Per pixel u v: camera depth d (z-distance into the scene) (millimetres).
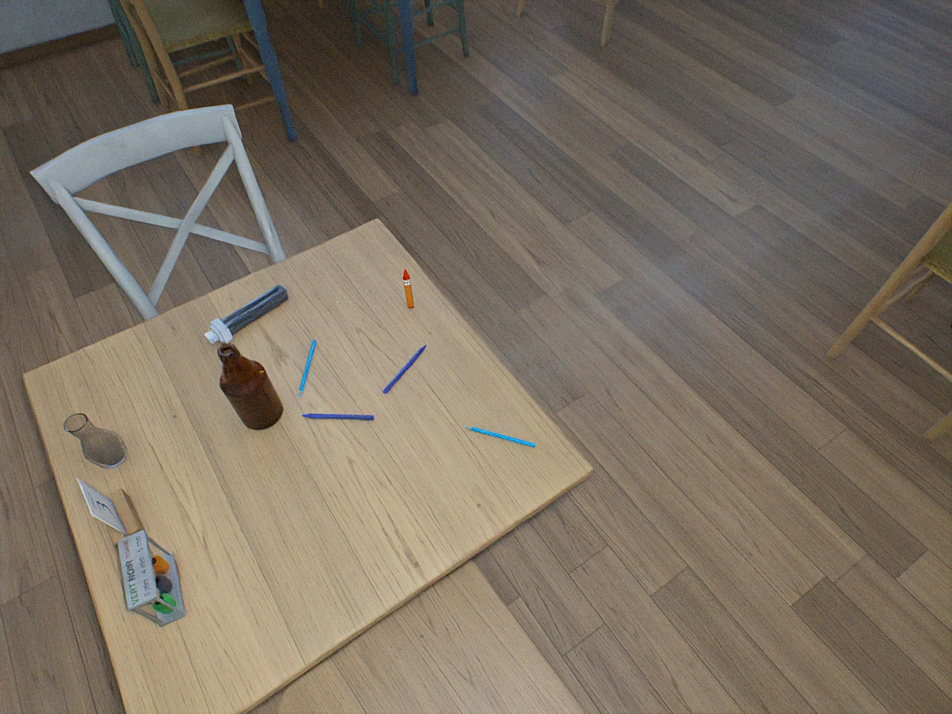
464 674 1067
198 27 2315
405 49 2676
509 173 2525
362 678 1065
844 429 1840
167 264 1447
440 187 2481
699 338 2037
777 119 2704
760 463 1780
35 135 2688
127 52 2933
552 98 2819
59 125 2728
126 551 810
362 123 2727
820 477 1754
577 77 2912
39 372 1088
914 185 2447
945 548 1640
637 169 2529
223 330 1096
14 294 2176
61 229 2359
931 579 1596
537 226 2347
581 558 1630
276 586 875
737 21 3171
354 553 900
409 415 1031
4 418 1893
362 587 873
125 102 2825
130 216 1350
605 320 2084
